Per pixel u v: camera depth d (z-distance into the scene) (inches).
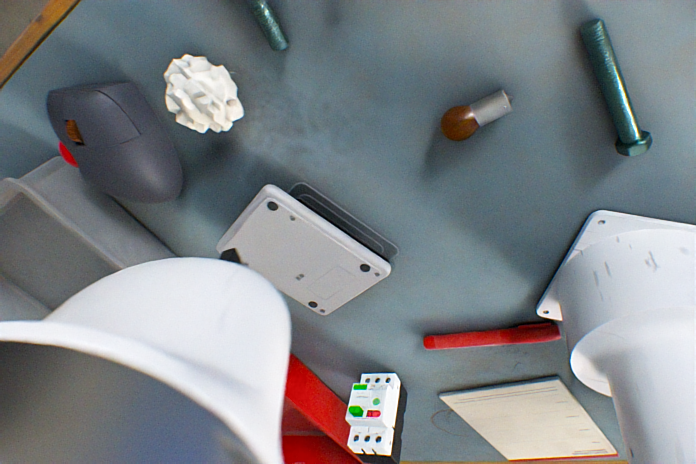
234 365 3.08
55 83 13.13
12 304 22.94
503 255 13.77
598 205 11.75
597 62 8.95
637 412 9.49
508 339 15.77
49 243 19.35
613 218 11.63
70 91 11.67
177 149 13.84
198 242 16.87
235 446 2.47
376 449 17.72
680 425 8.58
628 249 11.39
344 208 13.94
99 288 3.89
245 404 2.79
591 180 11.29
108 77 12.53
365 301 17.00
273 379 3.42
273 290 4.41
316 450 26.46
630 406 9.74
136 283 3.80
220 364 2.99
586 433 19.87
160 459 2.02
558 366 17.13
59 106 11.50
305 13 10.07
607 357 11.07
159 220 16.51
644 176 10.86
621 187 11.22
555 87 9.91
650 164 10.61
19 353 2.20
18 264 21.43
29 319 23.39
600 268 11.61
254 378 3.15
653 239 11.28
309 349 20.53
